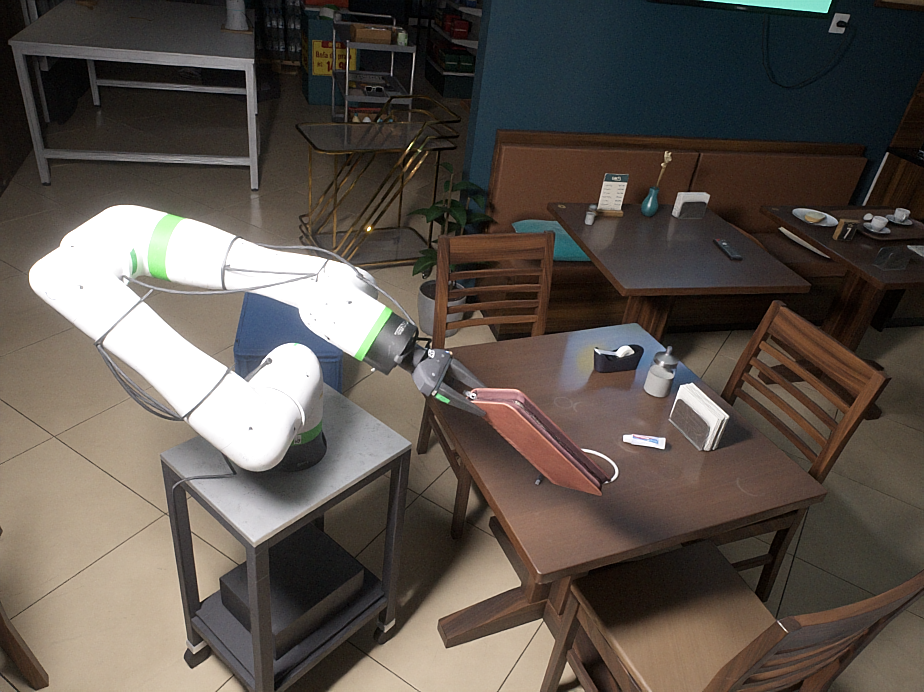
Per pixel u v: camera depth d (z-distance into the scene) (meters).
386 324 1.179
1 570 2.066
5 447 2.478
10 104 4.409
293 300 1.304
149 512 2.309
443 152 5.876
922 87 3.741
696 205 3.041
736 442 1.759
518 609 2.060
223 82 6.413
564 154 3.301
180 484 1.491
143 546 2.194
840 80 3.607
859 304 3.261
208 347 3.128
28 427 2.574
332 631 1.779
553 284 3.290
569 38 3.119
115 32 4.384
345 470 1.526
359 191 4.915
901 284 2.753
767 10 3.212
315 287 1.169
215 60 4.190
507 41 3.055
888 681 2.107
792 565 2.450
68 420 2.630
